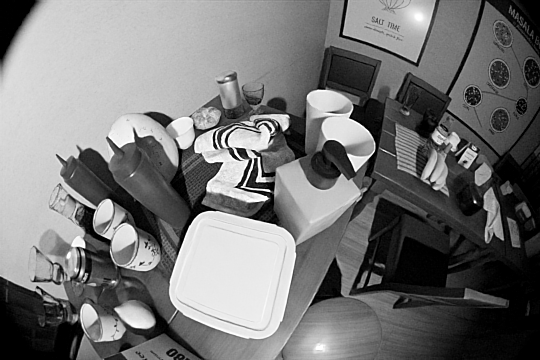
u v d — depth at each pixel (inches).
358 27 36.07
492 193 19.26
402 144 24.63
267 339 7.72
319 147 9.62
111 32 5.94
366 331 14.52
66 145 6.95
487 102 23.77
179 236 10.97
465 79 25.79
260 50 24.74
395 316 32.45
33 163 3.76
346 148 11.41
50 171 5.79
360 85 46.41
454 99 33.05
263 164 12.72
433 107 37.87
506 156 24.32
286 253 8.06
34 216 4.13
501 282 25.57
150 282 8.98
